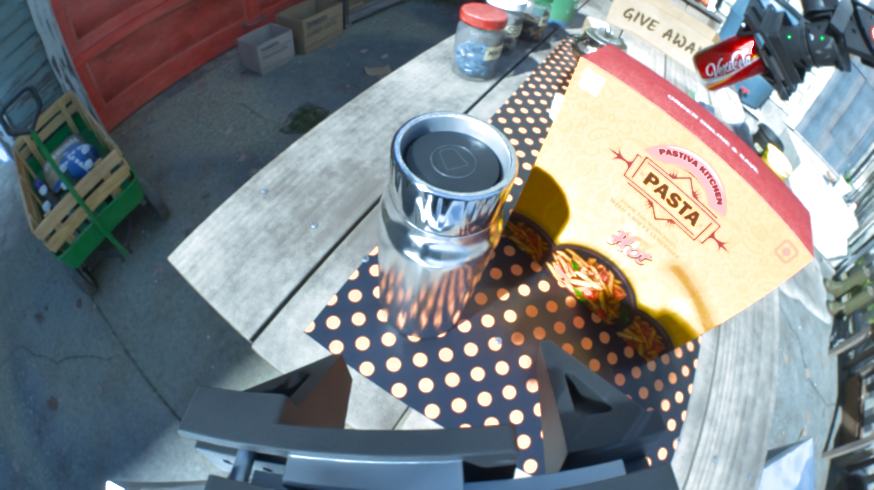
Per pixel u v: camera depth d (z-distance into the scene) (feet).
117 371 2.916
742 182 0.545
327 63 6.363
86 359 2.871
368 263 1.143
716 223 0.640
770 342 1.111
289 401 0.274
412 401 0.924
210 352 3.286
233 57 6.377
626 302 0.986
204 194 4.368
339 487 0.208
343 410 0.396
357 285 1.097
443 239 0.614
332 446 0.229
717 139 0.605
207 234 1.131
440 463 0.220
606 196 0.851
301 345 0.974
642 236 0.826
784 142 6.427
